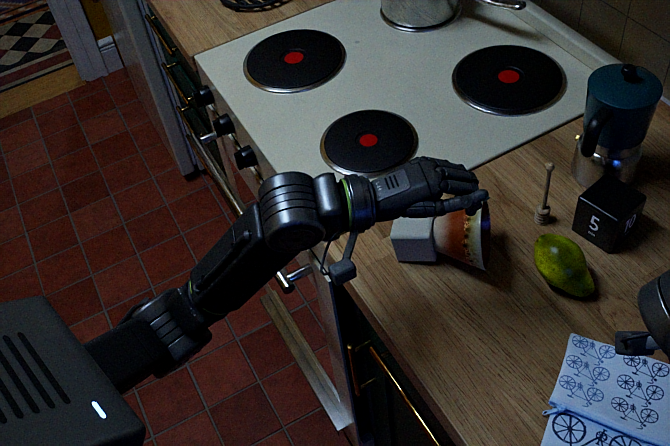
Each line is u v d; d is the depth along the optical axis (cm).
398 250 94.1
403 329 88.9
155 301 89.1
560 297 89.6
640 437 75.1
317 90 123.0
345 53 128.9
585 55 118.9
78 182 249.1
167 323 88.6
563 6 124.7
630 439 75.9
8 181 253.7
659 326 44.2
